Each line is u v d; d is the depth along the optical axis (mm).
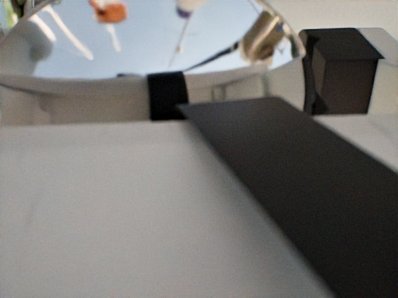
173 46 68
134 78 68
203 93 70
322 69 84
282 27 75
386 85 82
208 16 69
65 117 69
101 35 66
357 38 90
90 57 67
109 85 68
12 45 68
